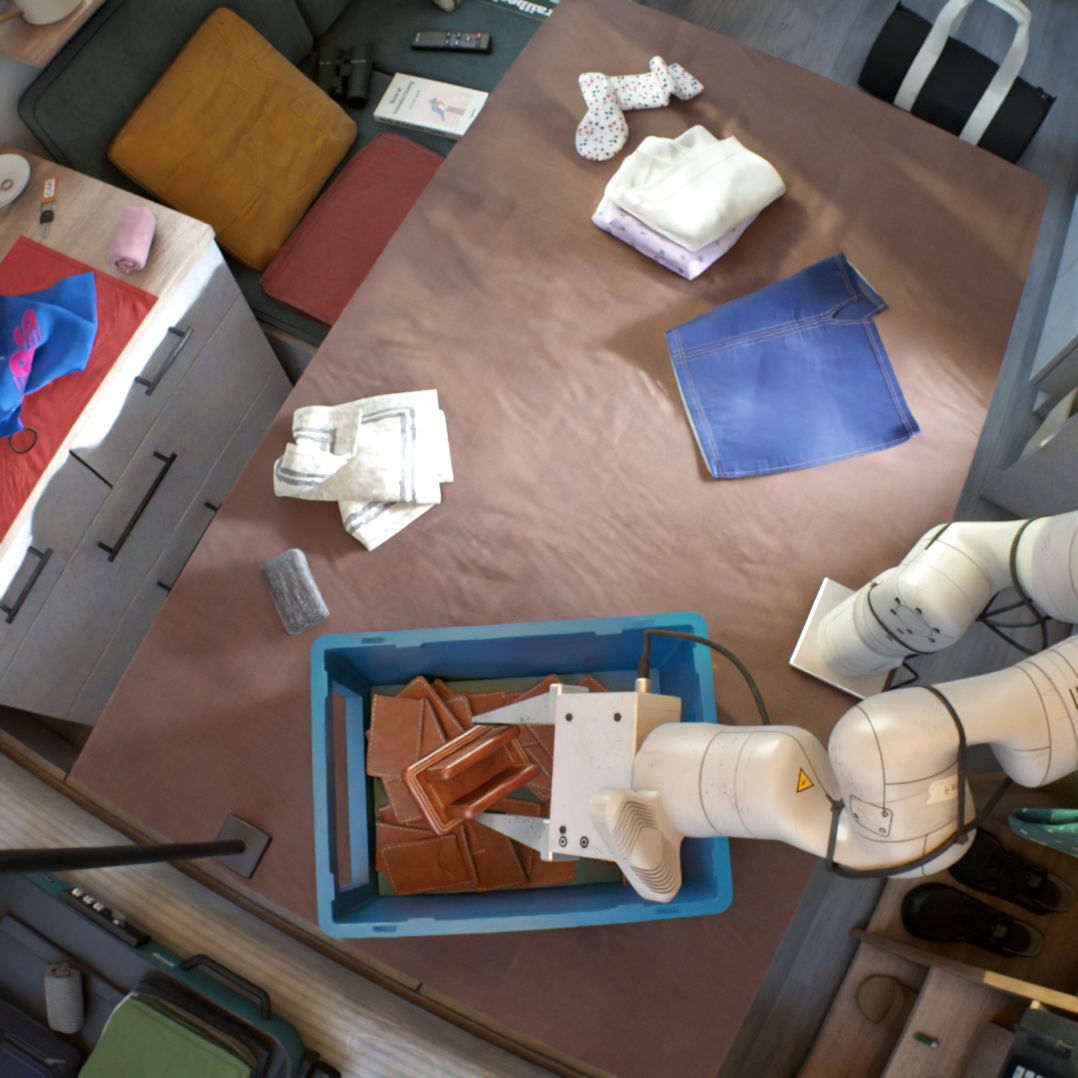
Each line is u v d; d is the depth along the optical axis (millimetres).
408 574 1193
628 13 1474
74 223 1304
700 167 1343
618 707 636
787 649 1166
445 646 960
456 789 777
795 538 1208
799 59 2397
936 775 458
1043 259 2218
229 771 1120
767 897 1078
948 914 1621
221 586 1187
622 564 1197
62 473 1244
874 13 2463
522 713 727
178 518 1627
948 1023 1310
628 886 1030
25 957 1200
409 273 1319
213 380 1530
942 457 1242
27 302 1220
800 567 1196
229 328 1501
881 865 483
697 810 561
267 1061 1149
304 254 1645
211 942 1226
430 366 1276
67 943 1209
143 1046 1074
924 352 1288
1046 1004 1010
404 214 1680
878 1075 1585
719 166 1343
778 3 2463
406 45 1831
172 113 1458
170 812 1104
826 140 1397
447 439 1246
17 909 1220
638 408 1259
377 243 1657
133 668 1155
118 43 1383
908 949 1459
